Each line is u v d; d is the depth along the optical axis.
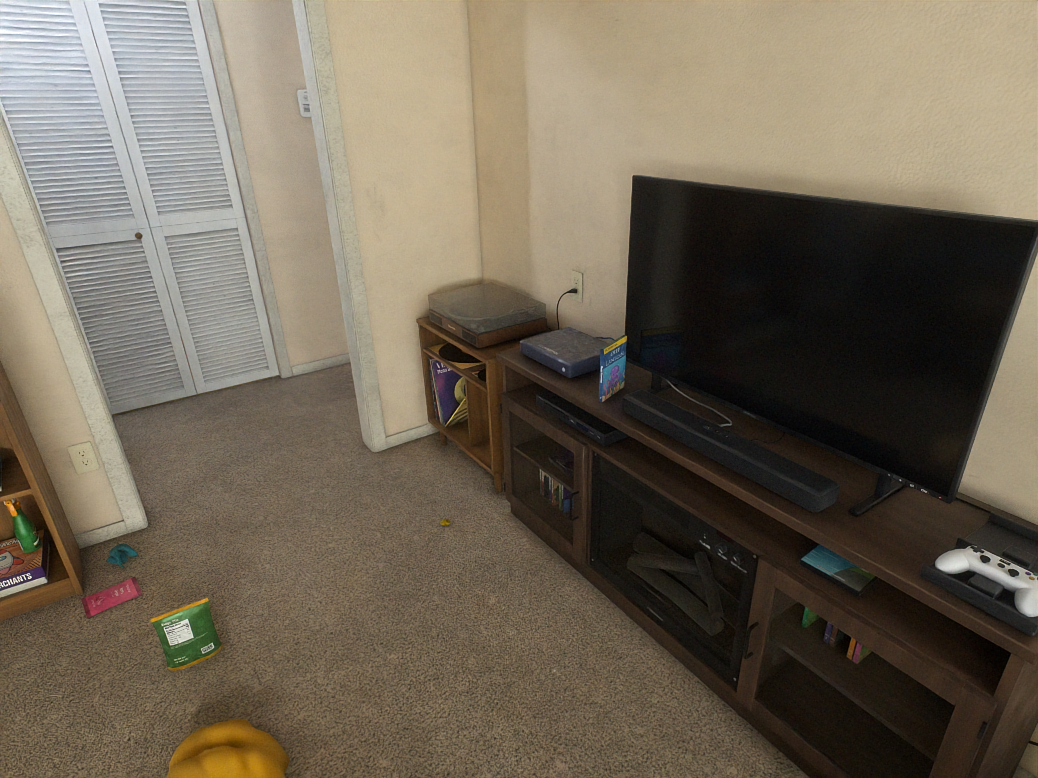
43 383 2.196
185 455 3.050
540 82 2.313
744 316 1.582
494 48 2.487
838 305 1.373
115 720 1.767
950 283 1.184
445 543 2.410
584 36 2.073
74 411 2.276
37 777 1.630
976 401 1.201
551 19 2.180
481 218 2.905
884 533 1.319
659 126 1.914
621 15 1.925
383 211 2.658
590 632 2.001
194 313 3.503
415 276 2.845
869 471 1.529
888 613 1.313
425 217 2.775
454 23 2.560
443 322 2.644
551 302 2.622
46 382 2.199
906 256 1.234
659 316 1.827
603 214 2.220
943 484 1.292
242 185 3.365
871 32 1.377
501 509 2.597
